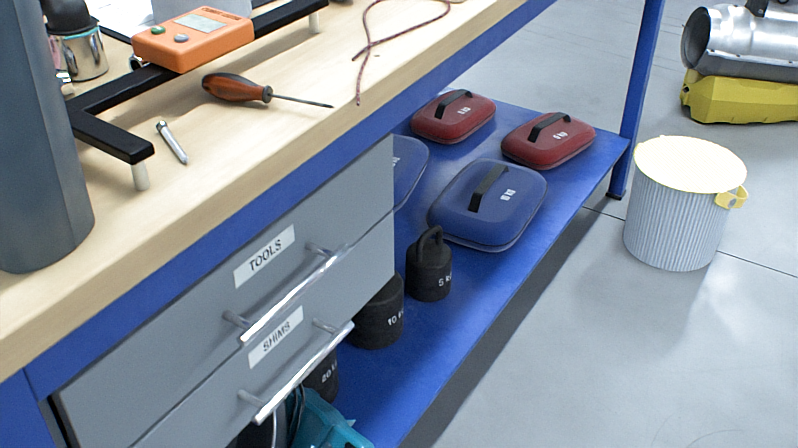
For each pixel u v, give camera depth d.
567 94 2.692
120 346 0.621
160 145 0.685
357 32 0.889
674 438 1.498
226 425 0.794
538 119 2.039
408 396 1.338
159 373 0.674
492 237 1.629
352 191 0.860
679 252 1.869
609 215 2.105
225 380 0.765
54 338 0.529
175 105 0.747
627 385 1.609
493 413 1.554
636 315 1.780
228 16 0.759
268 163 0.673
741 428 1.516
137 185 0.623
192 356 0.706
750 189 2.196
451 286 1.573
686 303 1.811
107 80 0.795
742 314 1.778
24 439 0.562
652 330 1.740
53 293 0.525
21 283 0.534
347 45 0.859
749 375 1.627
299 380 0.806
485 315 1.501
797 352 1.679
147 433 0.689
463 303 1.530
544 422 1.534
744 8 2.347
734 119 2.466
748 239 2.007
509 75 2.822
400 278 1.412
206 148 0.680
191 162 0.661
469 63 1.015
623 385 1.609
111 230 0.582
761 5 2.329
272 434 1.063
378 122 0.859
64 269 0.545
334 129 0.746
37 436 0.572
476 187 1.757
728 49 2.313
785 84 2.416
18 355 0.508
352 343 1.438
